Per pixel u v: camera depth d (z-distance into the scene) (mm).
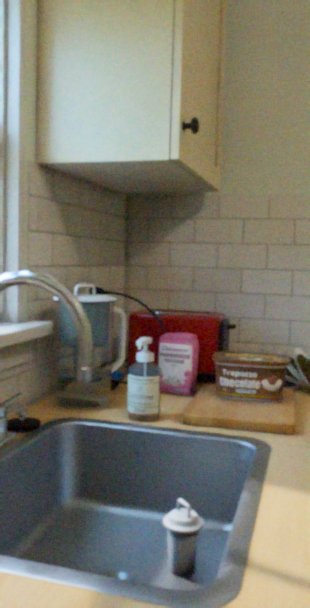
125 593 537
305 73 1614
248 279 1701
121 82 1135
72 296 813
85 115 1162
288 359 1231
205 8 1331
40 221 1232
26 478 958
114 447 1076
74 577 561
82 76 1158
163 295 1781
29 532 959
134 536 982
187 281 1756
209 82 1424
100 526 1015
